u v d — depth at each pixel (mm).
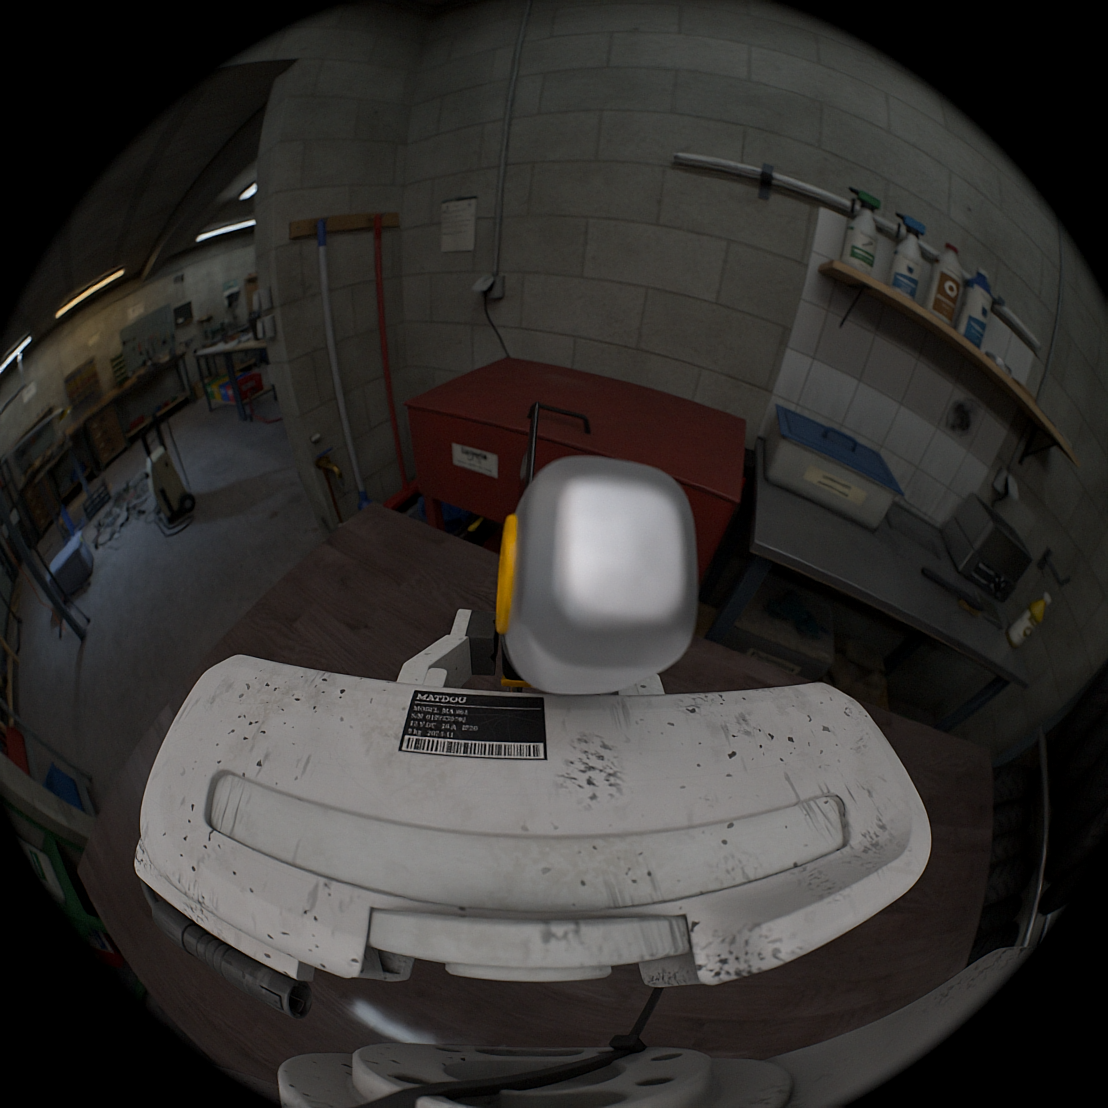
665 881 52
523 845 58
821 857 51
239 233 2738
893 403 711
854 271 455
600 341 1028
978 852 256
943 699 1146
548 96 463
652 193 649
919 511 835
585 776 70
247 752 58
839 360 733
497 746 75
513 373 1018
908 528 722
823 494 753
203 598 1365
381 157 632
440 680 100
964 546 657
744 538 1247
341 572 699
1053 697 418
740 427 907
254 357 4556
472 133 609
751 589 766
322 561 714
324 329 929
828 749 74
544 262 910
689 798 66
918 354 581
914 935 195
